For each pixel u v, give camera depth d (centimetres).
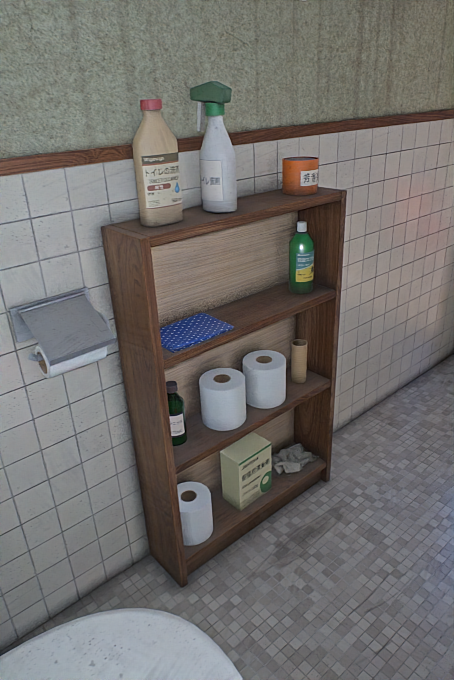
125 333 101.8
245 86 108.1
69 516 112.1
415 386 201.3
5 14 75.3
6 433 96.1
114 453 115.0
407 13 135.1
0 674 63.1
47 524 108.8
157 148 87.3
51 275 92.4
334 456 165.4
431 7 141.0
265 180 119.5
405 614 114.9
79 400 104.5
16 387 94.6
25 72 79.6
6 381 92.9
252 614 116.6
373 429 177.5
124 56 89.1
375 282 164.5
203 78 100.8
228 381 118.7
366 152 141.0
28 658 64.9
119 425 113.4
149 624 68.6
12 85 79.0
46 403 99.7
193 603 119.7
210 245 113.6
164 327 109.4
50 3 78.8
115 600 121.2
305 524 140.2
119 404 111.6
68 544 114.3
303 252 121.1
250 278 125.1
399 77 141.2
